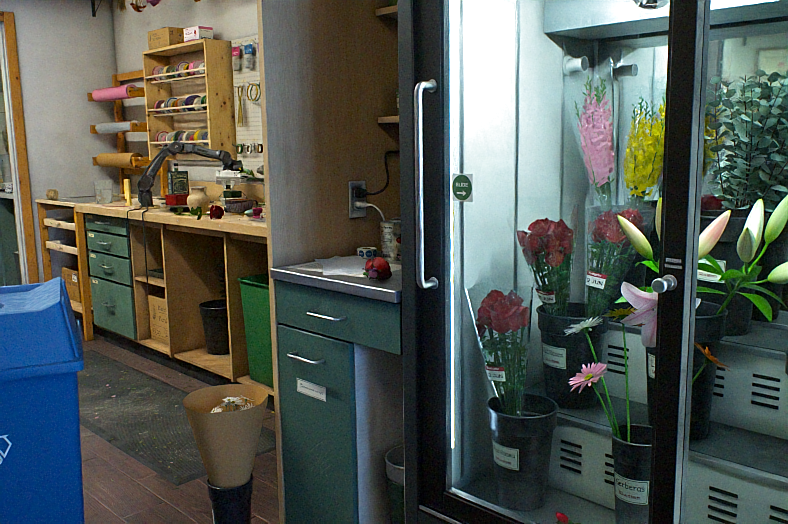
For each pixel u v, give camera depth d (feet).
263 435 10.394
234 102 14.282
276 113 6.738
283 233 6.931
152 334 14.223
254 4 13.632
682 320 4.154
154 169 13.620
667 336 4.227
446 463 5.649
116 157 16.639
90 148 17.658
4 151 23.206
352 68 7.331
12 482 6.192
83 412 11.407
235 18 14.116
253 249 11.786
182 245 13.123
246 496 7.184
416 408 5.744
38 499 6.302
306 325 6.644
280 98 6.753
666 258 4.173
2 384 6.034
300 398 6.850
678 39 3.972
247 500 7.232
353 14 7.270
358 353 6.329
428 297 5.540
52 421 6.238
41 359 6.129
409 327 5.683
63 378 6.214
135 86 16.080
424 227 5.480
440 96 5.219
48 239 16.892
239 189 14.590
